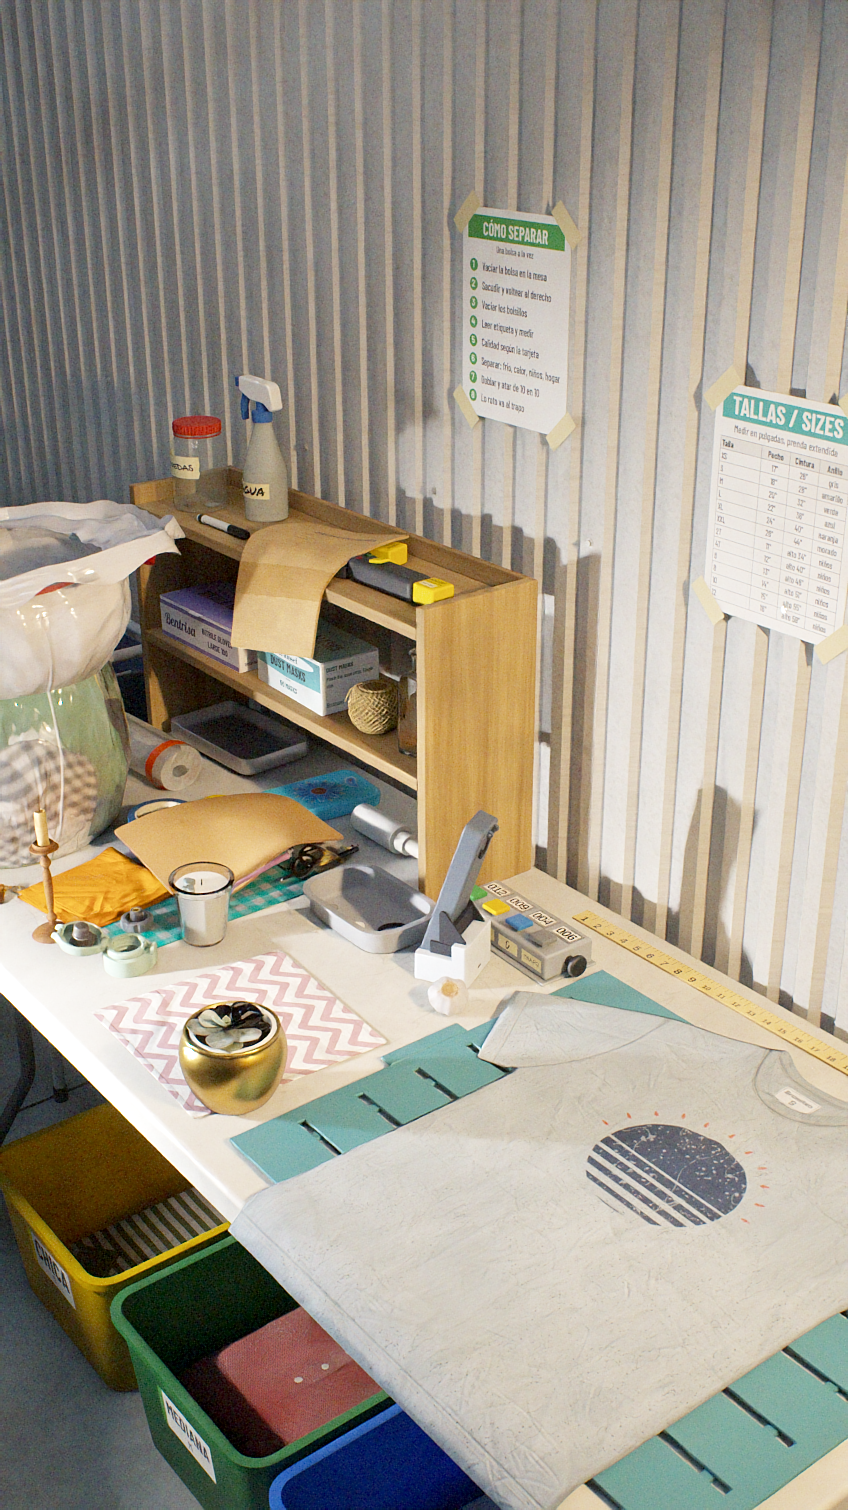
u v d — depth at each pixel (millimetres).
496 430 2309
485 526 2406
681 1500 1409
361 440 2577
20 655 2295
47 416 3486
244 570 2476
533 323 2188
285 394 2716
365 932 2216
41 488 3607
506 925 2229
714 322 1957
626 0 1921
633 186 2004
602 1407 1497
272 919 2330
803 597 1939
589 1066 1975
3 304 3497
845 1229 1709
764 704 2054
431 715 2226
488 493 2380
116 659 2927
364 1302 1622
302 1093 1958
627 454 2132
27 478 3653
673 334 2014
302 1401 2323
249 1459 2081
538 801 2473
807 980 2101
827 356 1823
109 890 2390
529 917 2245
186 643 2754
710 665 2093
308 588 2354
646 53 1933
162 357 3010
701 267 1941
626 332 2077
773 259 1848
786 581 1953
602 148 2028
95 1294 2399
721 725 2124
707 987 2151
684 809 2222
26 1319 2654
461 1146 1840
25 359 3491
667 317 2015
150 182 2884
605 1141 1845
